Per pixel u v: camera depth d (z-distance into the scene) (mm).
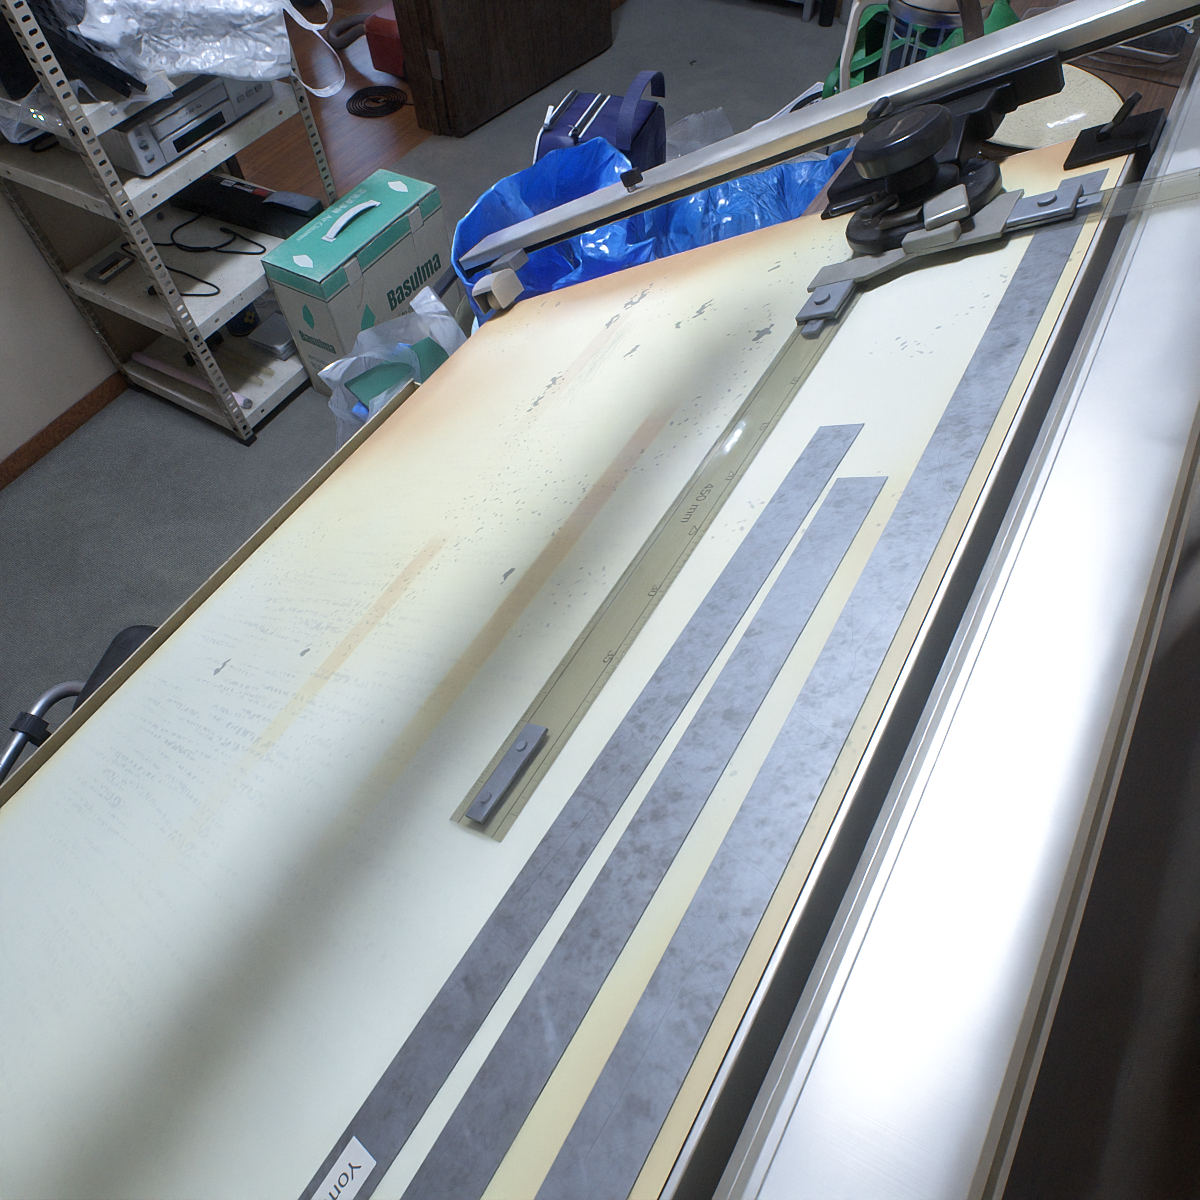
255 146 2996
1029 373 451
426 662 556
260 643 721
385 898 412
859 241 640
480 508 689
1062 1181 571
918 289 580
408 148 2943
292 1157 331
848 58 1131
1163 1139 484
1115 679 307
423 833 433
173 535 1991
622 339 805
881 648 365
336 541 805
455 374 1009
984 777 302
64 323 2062
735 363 642
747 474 521
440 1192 289
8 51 1450
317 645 660
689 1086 273
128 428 2202
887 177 617
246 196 2059
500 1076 310
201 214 2088
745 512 493
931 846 293
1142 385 404
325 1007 380
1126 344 432
